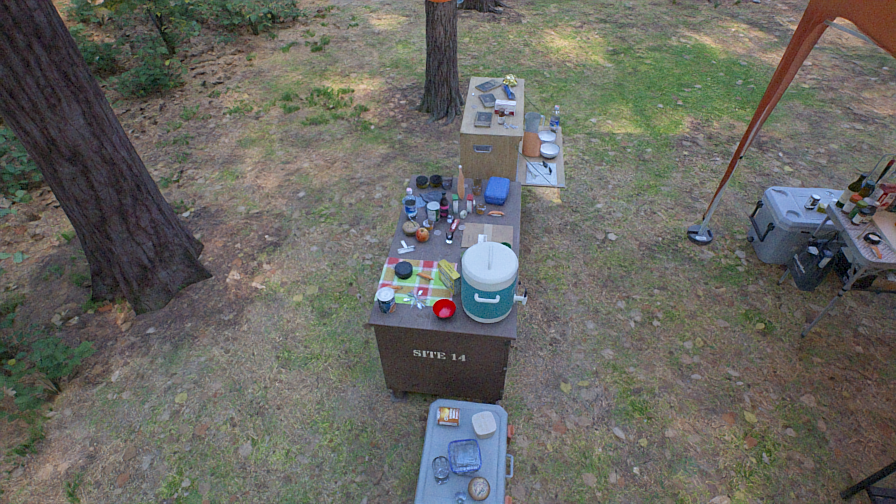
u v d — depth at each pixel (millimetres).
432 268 2686
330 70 6318
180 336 3434
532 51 6589
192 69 6410
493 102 3430
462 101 5589
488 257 2227
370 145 5075
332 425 2953
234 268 3883
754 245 3898
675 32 6933
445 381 2791
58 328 3505
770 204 3647
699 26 7062
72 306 3644
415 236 2870
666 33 6915
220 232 4184
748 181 4521
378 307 2505
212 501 2663
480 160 3330
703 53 6436
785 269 3752
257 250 4022
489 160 3320
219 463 2807
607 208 4297
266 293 3695
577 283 3698
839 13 2430
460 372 2696
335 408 3030
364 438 2891
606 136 5098
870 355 3210
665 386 3084
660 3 7735
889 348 3245
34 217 4346
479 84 3655
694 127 5186
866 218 2922
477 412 2503
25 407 2929
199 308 3606
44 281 3829
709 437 2851
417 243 2829
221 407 3050
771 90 3010
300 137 5213
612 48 6602
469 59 6459
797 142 4948
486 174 3408
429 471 2302
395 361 2704
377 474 2742
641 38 6814
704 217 3895
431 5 4684
